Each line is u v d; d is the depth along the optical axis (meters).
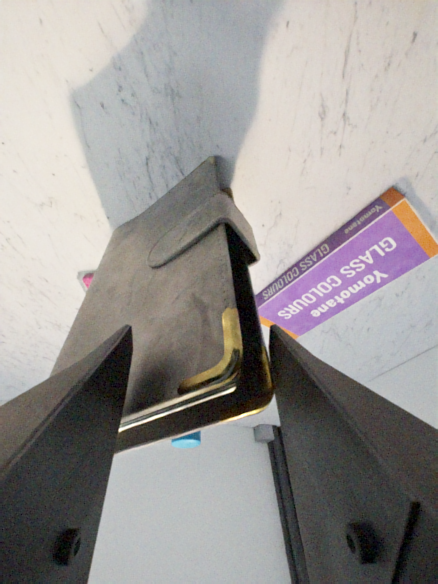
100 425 0.074
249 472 0.624
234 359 0.075
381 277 0.285
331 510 0.059
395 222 0.236
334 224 0.259
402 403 0.463
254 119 0.191
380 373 0.508
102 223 0.245
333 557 0.058
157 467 0.546
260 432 0.671
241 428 0.691
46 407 0.054
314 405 0.067
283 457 0.656
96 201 0.229
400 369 0.482
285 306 0.312
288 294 0.297
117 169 0.211
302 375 0.073
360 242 0.250
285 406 0.087
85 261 0.276
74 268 0.282
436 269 0.312
